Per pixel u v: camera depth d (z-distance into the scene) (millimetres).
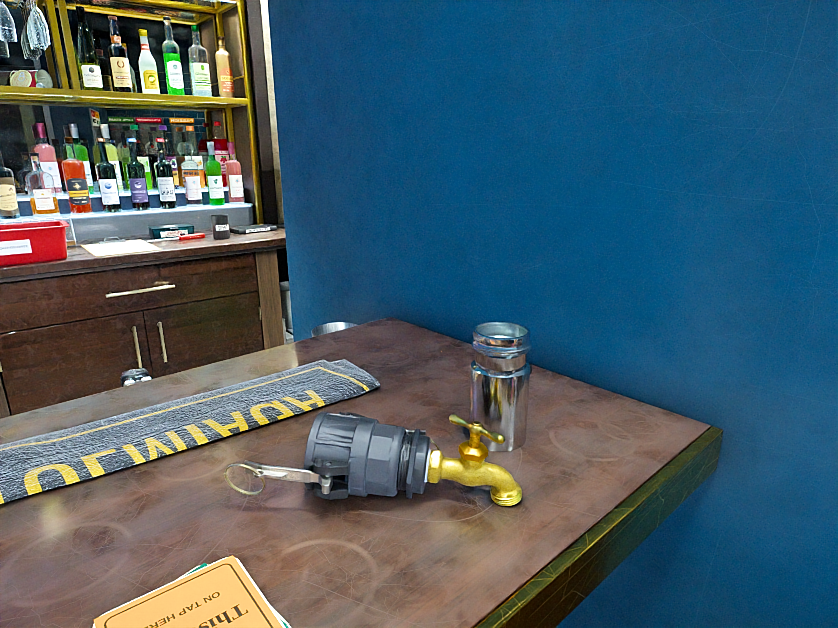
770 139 508
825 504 550
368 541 420
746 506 594
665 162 583
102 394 675
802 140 490
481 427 449
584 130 644
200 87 2540
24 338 1901
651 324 631
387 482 445
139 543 419
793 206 505
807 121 485
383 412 626
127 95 2298
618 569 736
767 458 570
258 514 452
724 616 638
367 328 920
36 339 1924
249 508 459
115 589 375
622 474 505
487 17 712
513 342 512
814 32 469
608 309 668
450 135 801
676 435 573
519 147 716
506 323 560
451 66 774
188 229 2405
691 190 569
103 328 2051
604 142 628
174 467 519
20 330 1899
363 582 380
